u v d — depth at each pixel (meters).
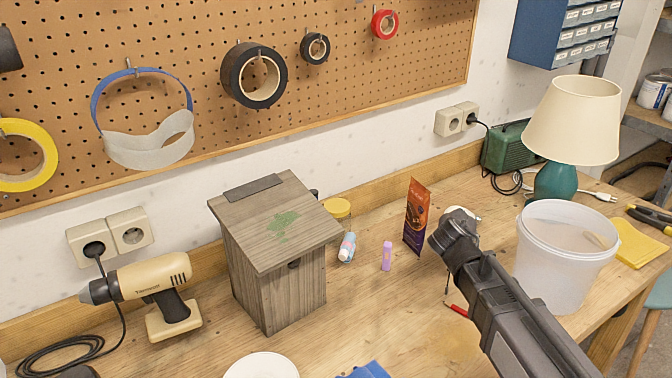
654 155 2.346
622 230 1.195
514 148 1.394
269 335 0.924
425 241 1.182
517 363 0.651
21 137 0.721
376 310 0.987
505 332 0.676
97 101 0.708
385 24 1.035
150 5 0.742
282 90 0.859
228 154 0.980
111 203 0.879
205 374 0.857
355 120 1.147
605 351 1.481
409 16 1.065
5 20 0.644
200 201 0.993
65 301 0.892
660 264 1.107
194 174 0.954
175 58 0.802
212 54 0.837
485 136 1.434
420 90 1.200
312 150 1.110
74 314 0.908
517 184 1.379
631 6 1.582
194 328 0.880
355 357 0.887
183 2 0.768
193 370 0.864
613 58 1.684
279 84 0.850
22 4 0.647
